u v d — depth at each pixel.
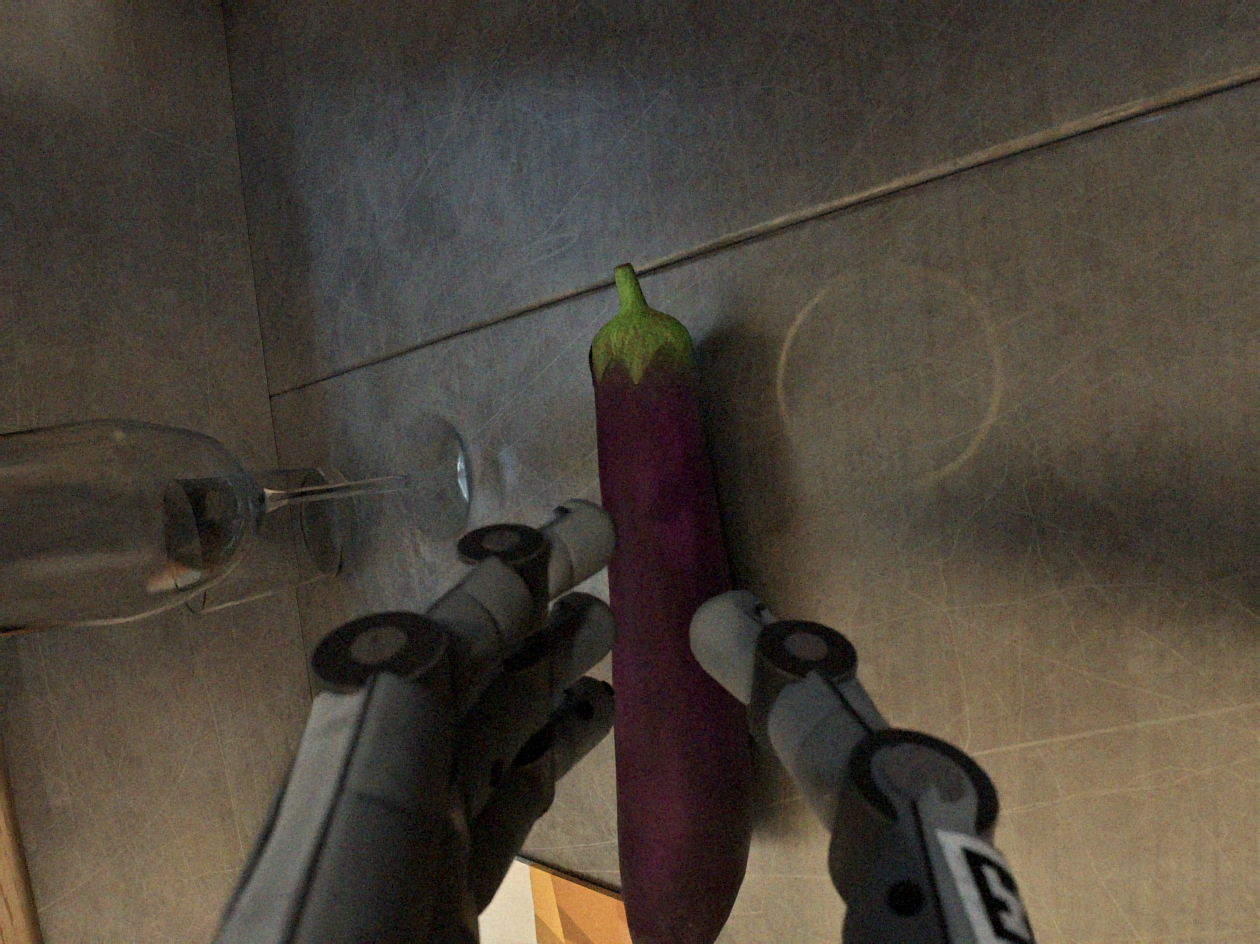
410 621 0.077
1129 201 0.137
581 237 0.250
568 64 0.244
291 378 0.460
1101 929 0.157
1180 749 0.142
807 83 0.182
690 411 0.194
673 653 0.193
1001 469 0.161
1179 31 0.128
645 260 0.230
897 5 0.164
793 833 0.216
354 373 0.392
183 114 0.455
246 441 0.481
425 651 0.072
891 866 0.068
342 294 0.391
